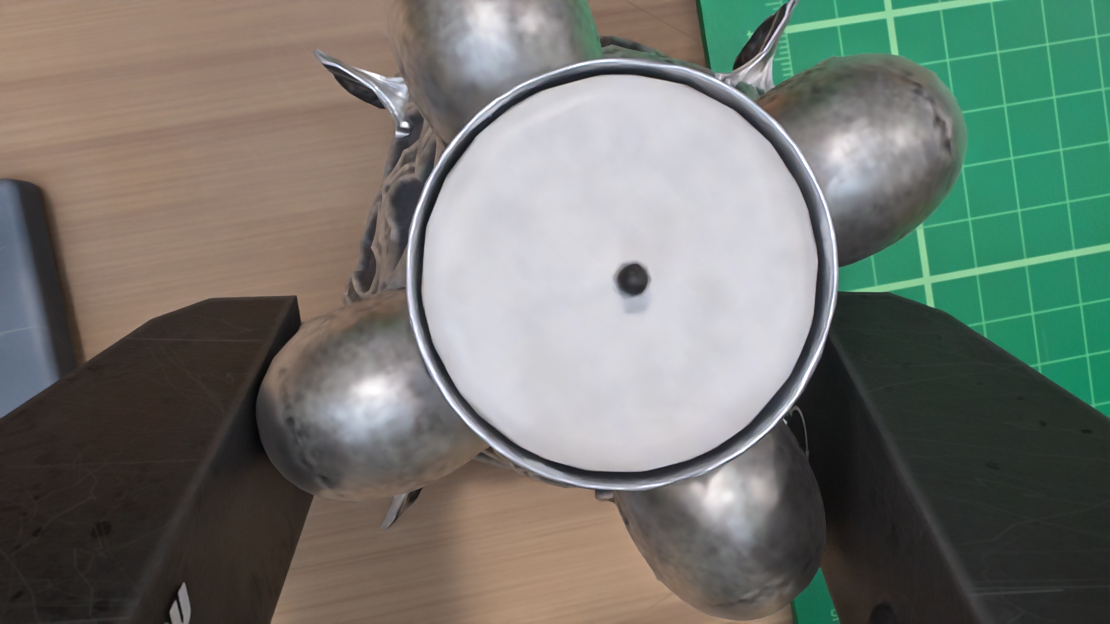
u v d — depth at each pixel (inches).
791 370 3.37
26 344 6.02
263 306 4.15
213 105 6.42
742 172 3.32
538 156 3.28
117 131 6.37
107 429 3.33
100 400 3.50
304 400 3.36
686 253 3.34
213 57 6.40
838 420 3.82
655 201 3.32
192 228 6.46
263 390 3.56
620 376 3.36
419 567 6.78
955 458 3.20
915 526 3.01
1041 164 6.91
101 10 6.31
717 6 6.59
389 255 4.68
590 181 3.30
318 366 3.40
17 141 6.31
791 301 3.35
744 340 3.37
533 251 3.31
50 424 3.36
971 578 2.70
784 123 3.49
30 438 3.29
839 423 3.81
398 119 5.18
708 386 3.38
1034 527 2.90
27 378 6.04
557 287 3.32
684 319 3.35
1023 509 2.97
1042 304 6.98
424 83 3.47
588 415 3.36
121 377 3.64
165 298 6.47
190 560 2.97
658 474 3.39
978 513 2.95
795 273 3.35
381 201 4.95
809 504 3.56
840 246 3.55
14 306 6.00
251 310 4.12
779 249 3.34
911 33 6.75
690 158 3.31
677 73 3.25
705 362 3.37
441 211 3.26
